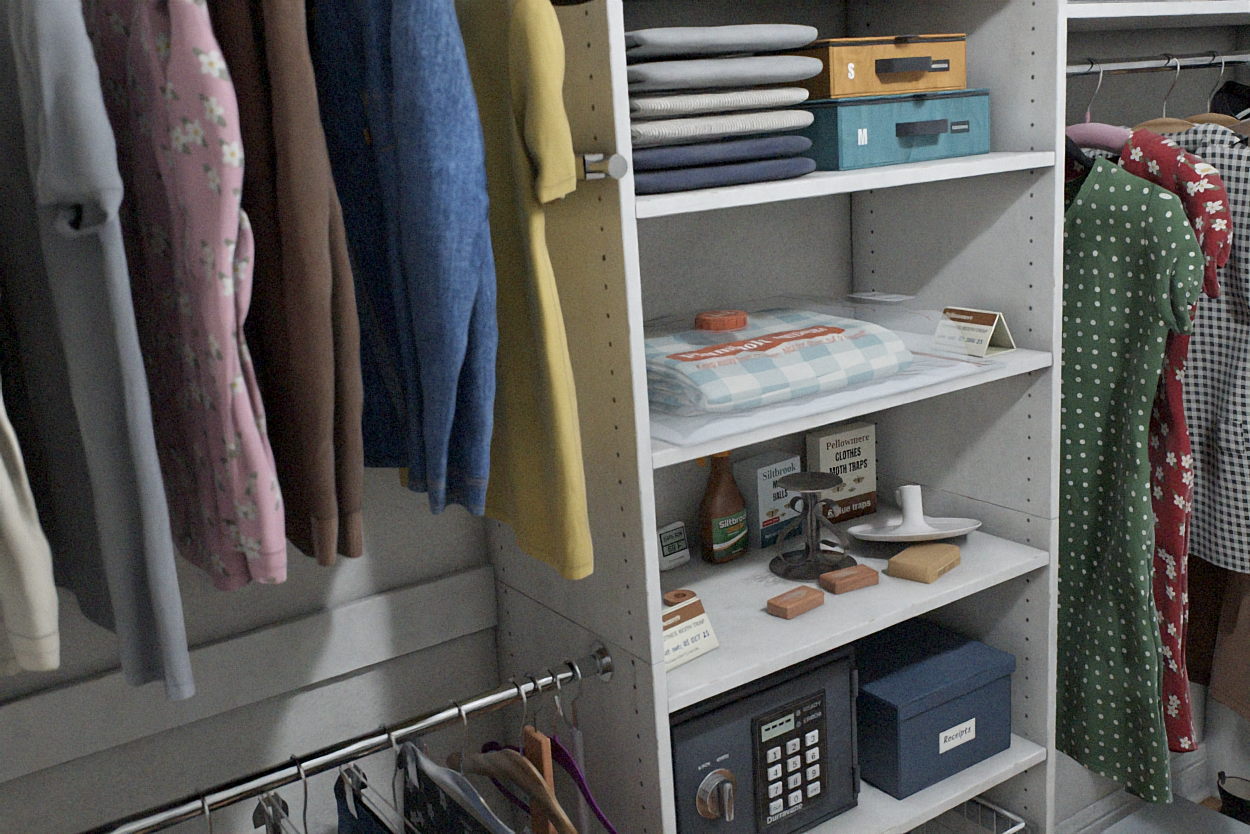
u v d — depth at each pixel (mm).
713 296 1919
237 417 989
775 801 1685
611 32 1280
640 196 1402
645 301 1849
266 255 1076
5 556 908
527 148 1148
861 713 1840
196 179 956
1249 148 1903
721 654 1580
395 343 1230
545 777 1496
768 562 1881
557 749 1518
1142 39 2410
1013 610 1923
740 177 1454
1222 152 1925
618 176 1275
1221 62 2054
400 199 1083
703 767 1608
